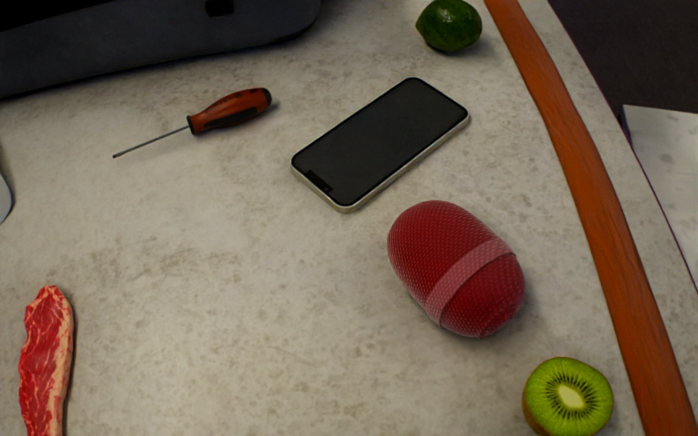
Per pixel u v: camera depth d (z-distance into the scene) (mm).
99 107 547
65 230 453
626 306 364
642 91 1304
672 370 332
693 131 664
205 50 554
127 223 452
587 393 305
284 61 560
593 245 399
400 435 333
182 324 392
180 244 434
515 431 327
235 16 526
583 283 384
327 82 534
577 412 299
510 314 340
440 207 371
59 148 517
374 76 534
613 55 1394
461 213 366
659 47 1409
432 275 347
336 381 358
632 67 1361
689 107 1260
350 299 394
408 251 360
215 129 509
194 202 459
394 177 450
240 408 352
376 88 523
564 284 385
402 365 361
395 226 376
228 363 371
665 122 676
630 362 341
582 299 376
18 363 369
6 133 542
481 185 445
